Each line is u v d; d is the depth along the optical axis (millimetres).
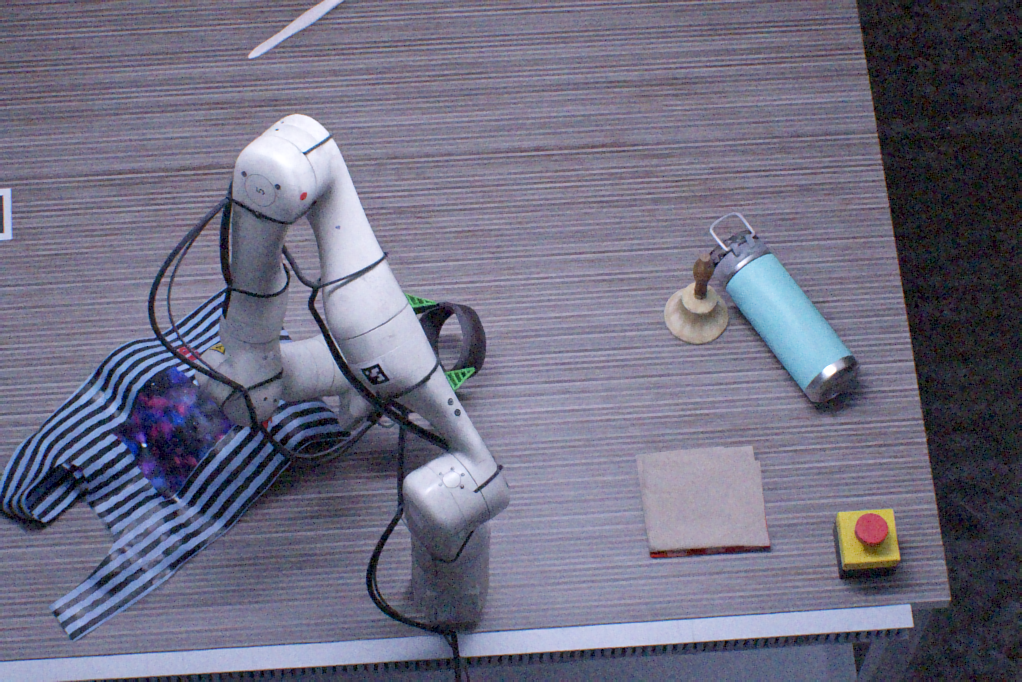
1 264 3623
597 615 3424
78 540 3452
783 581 3450
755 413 3553
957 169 4747
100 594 3418
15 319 3588
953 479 4487
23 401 3536
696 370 3578
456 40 3794
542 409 3548
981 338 4603
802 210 3688
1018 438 4522
